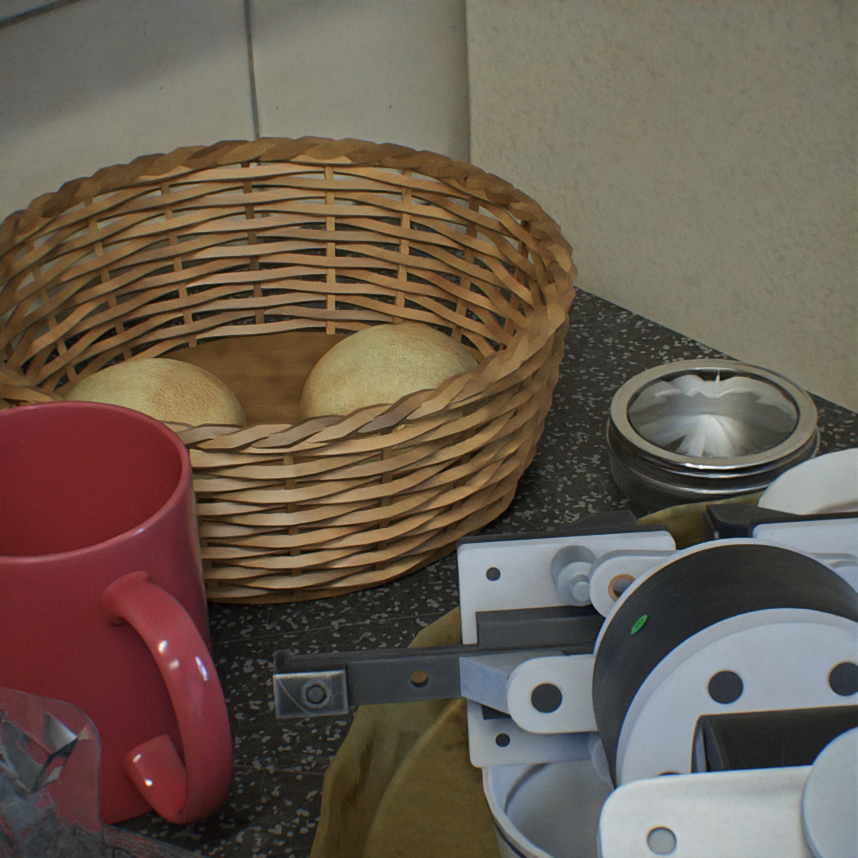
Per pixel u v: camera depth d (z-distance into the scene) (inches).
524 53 36.69
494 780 22.69
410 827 25.72
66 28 33.55
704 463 30.06
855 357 34.00
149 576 24.61
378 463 27.91
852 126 32.24
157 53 34.91
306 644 28.71
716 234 35.12
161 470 26.37
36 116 33.78
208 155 33.74
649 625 15.97
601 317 35.36
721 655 14.91
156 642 23.73
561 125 36.73
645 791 12.18
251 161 34.12
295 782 26.52
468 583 17.87
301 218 34.43
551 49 36.18
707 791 12.17
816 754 12.74
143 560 24.50
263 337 34.87
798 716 13.16
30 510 27.17
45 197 32.68
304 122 37.61
